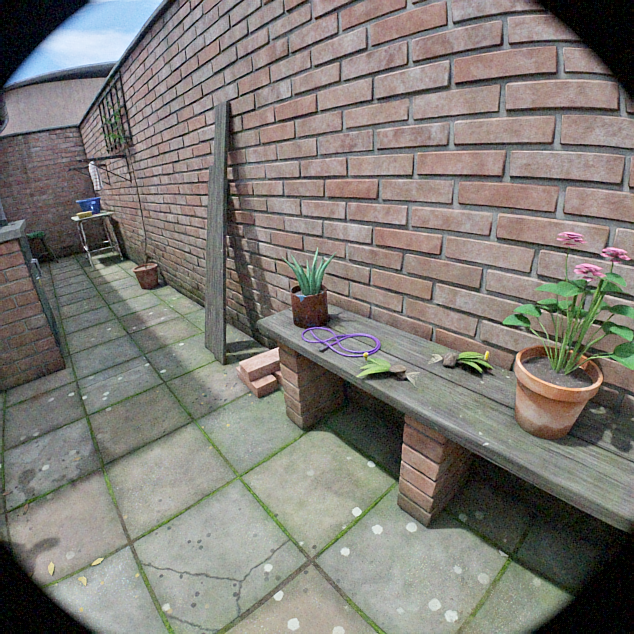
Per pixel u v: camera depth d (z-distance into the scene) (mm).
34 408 1564
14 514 994
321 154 1152
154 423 1443
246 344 2048
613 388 688
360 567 855
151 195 2780
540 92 611
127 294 3086
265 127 1338
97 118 3591
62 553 886
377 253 1103
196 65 1573
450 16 684
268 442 1308
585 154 592
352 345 1042
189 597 795
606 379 692
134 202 3295
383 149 961
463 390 807
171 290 3093
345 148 1062
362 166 1034
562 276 706
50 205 4744
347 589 804
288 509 1037
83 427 1431
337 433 1329
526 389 630
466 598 746
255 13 1151
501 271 820
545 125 630
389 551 888
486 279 856
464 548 870
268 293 1758
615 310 547
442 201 875
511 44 616
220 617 749
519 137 679
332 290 1348
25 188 4446
